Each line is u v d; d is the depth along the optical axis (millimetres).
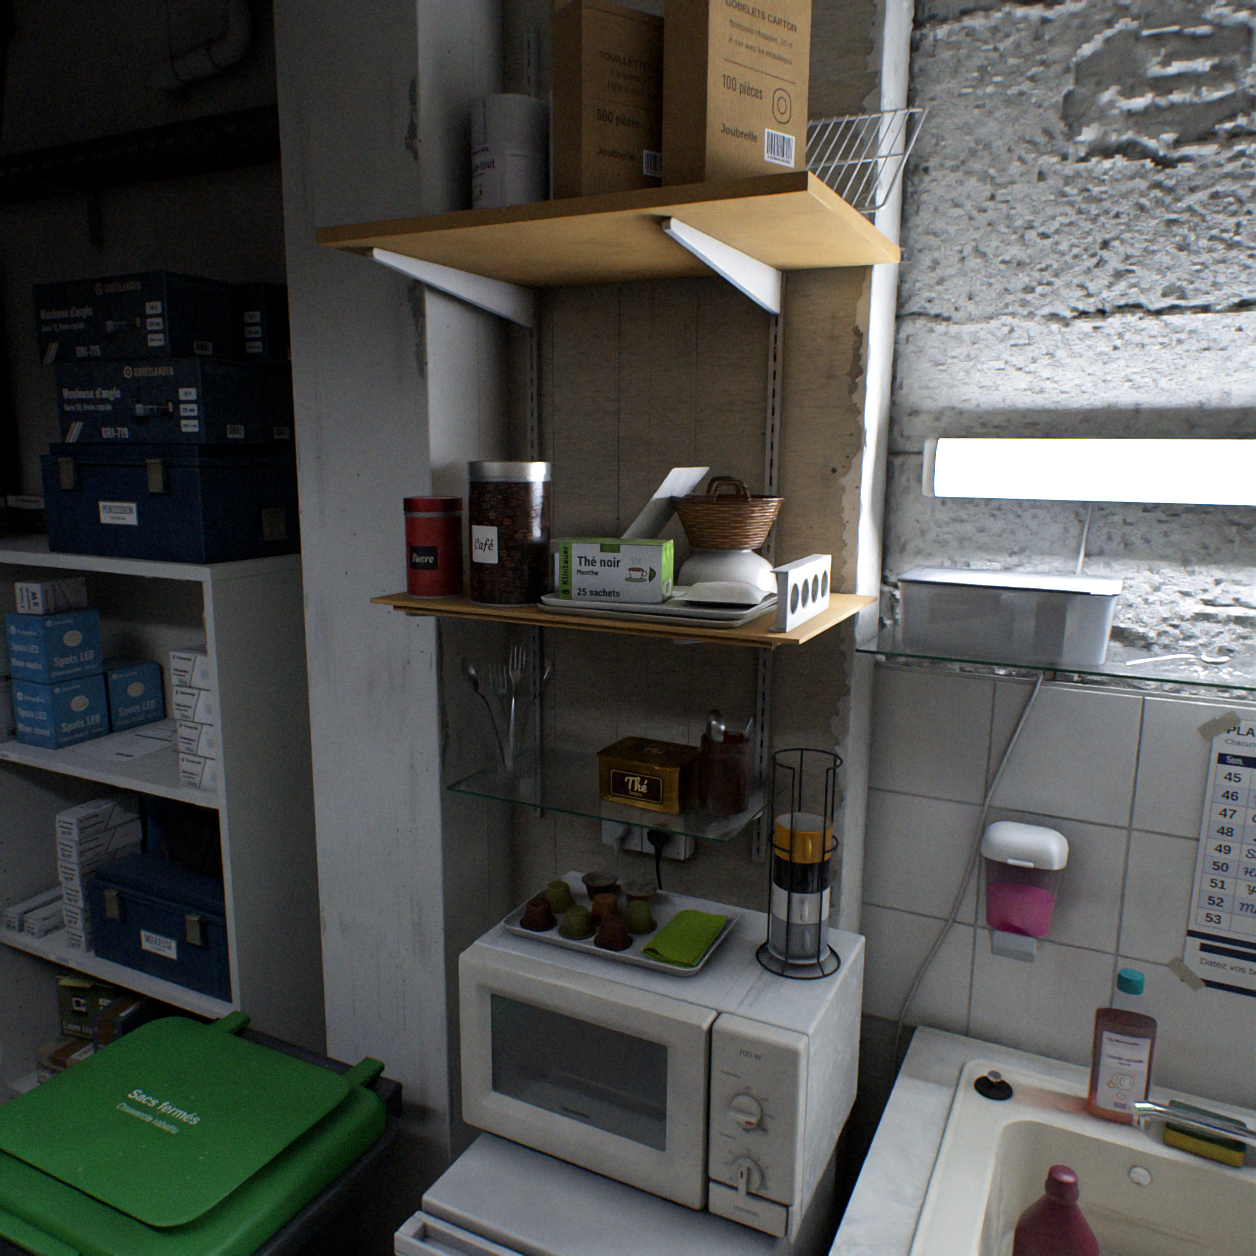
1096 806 1482
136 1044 1601
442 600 1356
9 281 2279
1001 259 1435
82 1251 1255
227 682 1707
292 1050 1702
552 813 1757
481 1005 1408
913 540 1554
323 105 1481
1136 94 1324
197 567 1665
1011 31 1380
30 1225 1299
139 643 2253
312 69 1480
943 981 1630
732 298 1465
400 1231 1292
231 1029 1731
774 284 1392
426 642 1557
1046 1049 1573
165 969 1929
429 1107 1718
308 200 1522
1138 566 1419
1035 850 1434
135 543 1758
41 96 2136
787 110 1103
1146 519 1405
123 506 1754
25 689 2015
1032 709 1500
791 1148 1218
